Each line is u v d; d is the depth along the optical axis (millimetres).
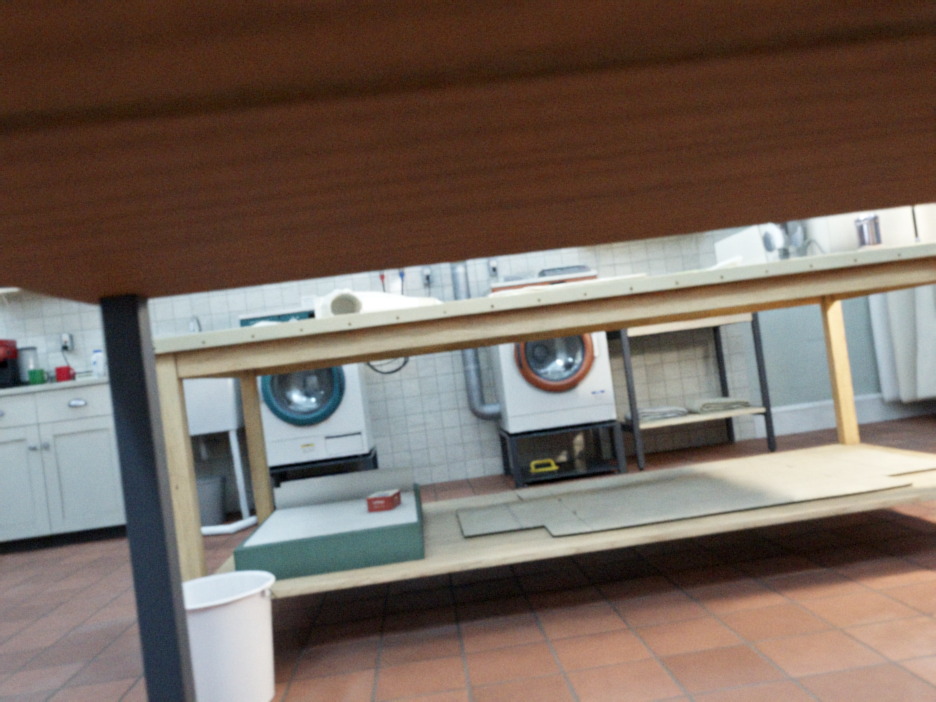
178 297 4972
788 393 5219
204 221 565
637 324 3115
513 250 918
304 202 547
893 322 4939
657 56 366
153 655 856
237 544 3830
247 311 4999
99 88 312
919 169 735
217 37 282
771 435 4516
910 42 382
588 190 633
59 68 290
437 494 4572
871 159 658
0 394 4409
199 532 2037
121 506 4449
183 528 2005
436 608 2375
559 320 2094
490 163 508
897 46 386
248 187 489
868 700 1456
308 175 479
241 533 4125
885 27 373
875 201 905
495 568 2746
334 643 2173
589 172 570
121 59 289
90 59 286
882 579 2109
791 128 519
